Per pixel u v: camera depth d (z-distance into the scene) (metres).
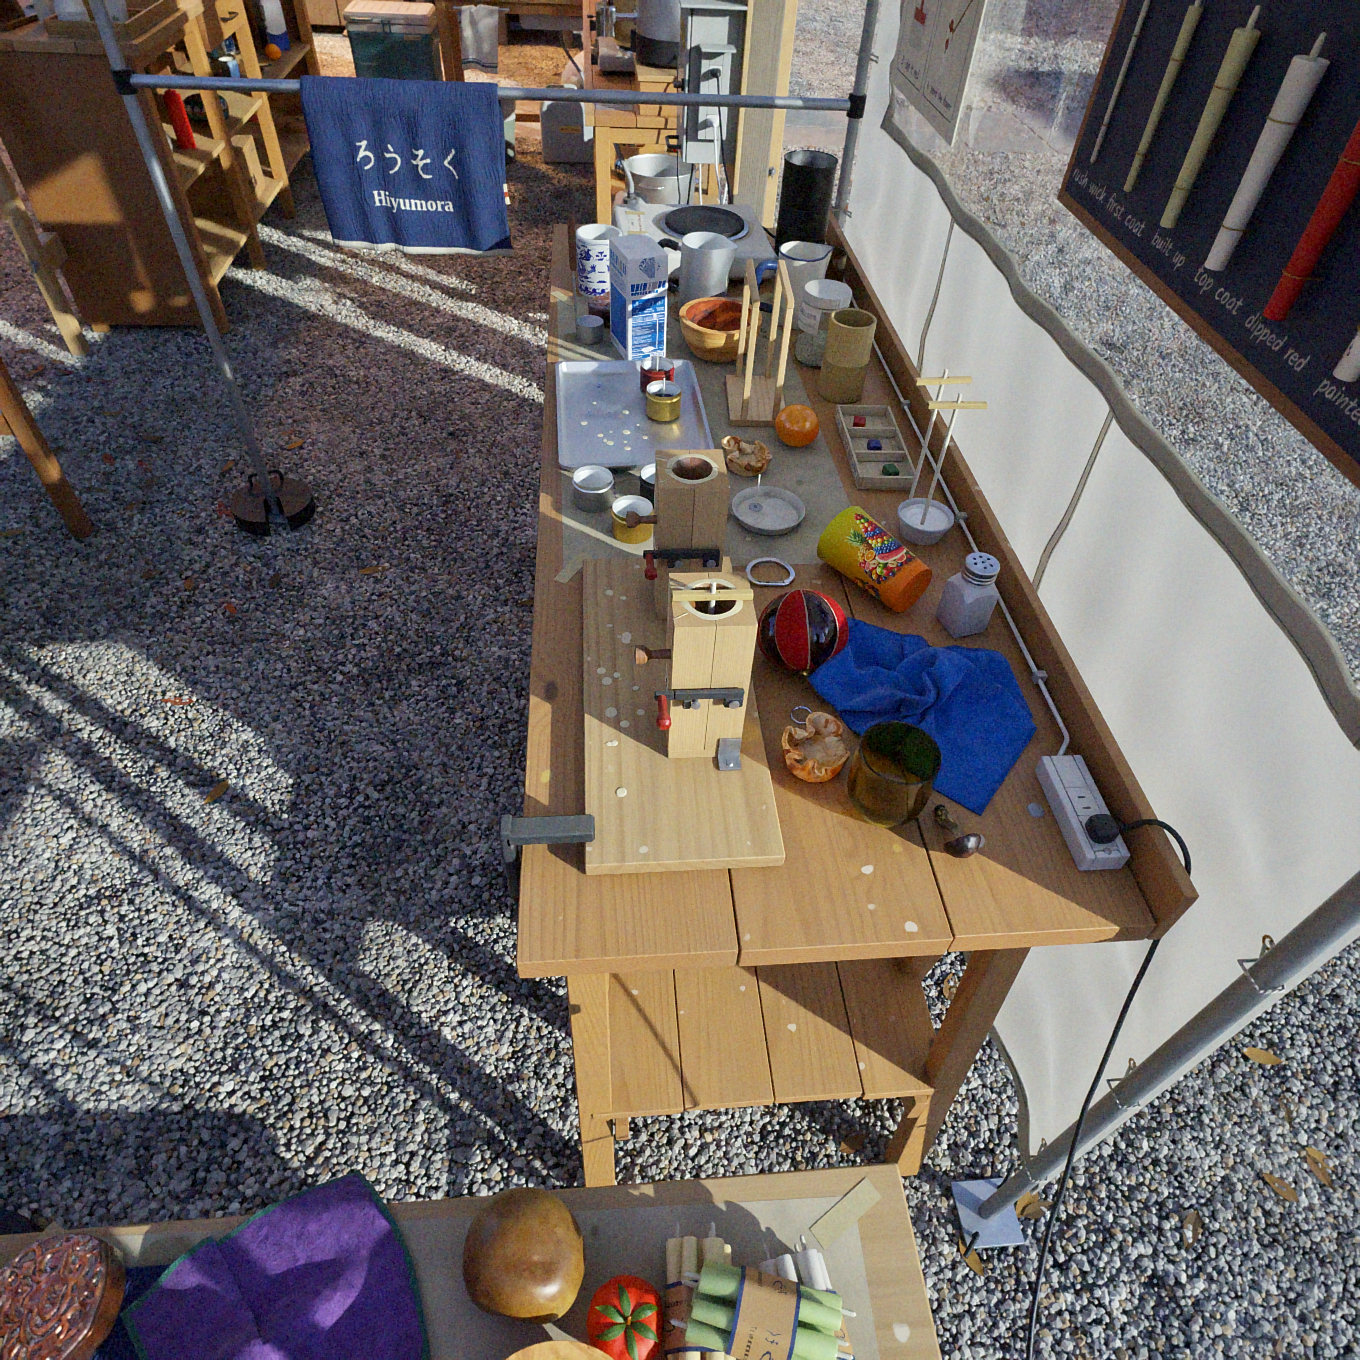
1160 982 0.964
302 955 1.575
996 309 1.322
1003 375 1.287
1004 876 0.832
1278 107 0.691
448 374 3.034
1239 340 0.774
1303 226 0.701
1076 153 1.026
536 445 2.758
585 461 1.274
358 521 2.445
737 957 0.787
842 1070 1.192
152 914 1.612
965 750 0.930
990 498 1.366
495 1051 1.483
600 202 2.839
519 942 0.763
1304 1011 1.599
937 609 1.073
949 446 1.260
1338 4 0.663
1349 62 0.655
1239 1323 1.273
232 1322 0.639
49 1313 0.619
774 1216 0.717
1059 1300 1.278
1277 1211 1.371
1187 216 0.837
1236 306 0.777
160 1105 1.398
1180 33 0.820
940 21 1.432
